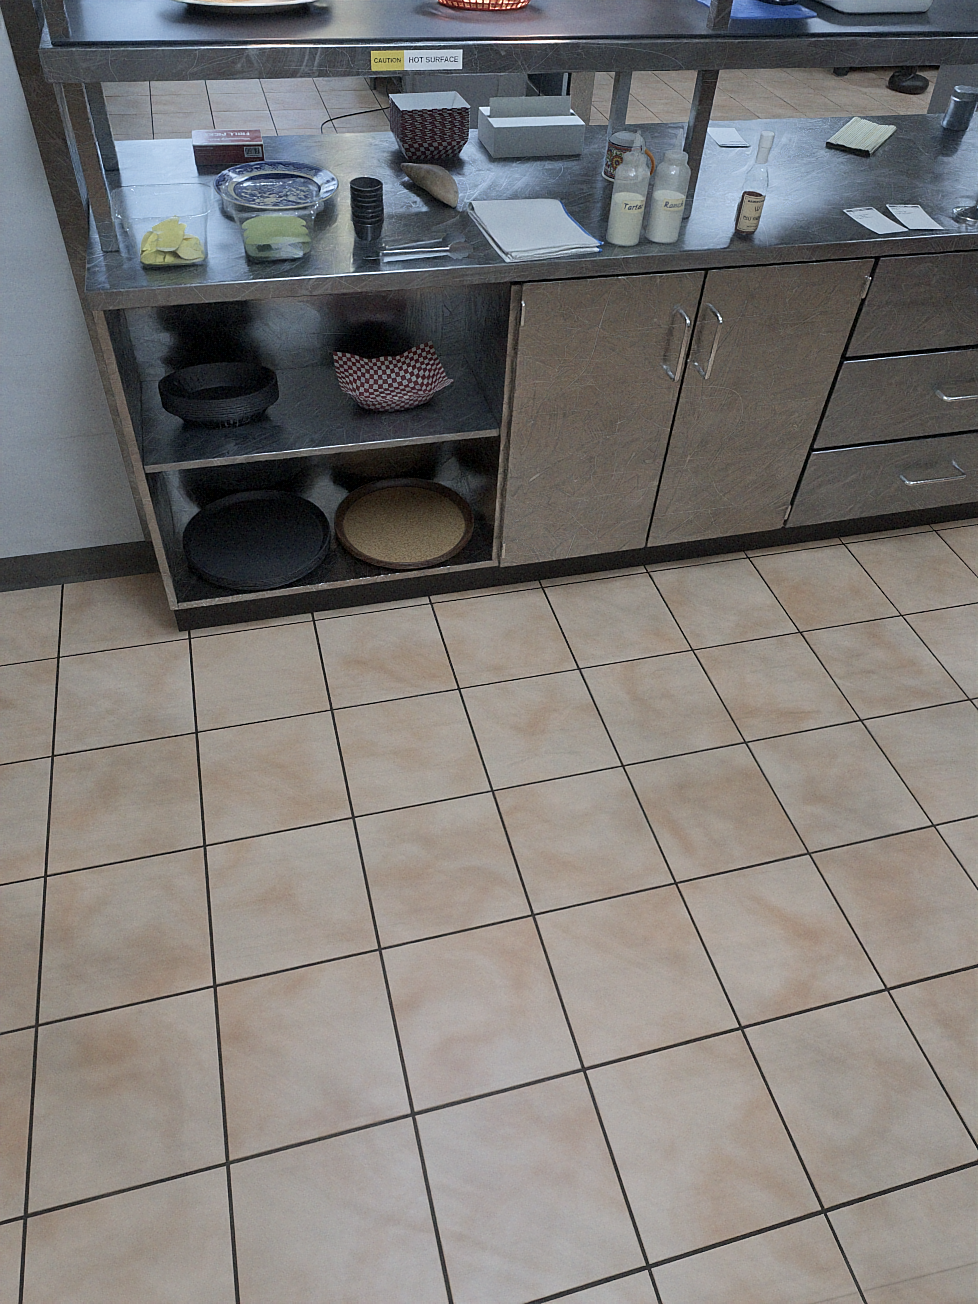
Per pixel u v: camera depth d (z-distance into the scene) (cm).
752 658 237.4
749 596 253.7
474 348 221.4
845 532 272.5
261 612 235.9
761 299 200.6
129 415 184.3
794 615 249.4
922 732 223.2
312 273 172.0
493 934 181.8
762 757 215.5
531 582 253.2
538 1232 147.3
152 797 199.5
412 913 183.9
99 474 225.0
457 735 215.4
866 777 213.0
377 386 218.7
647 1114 160.3
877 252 198.9
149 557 245.1
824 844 199.9
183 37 153.1
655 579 256.6
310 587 227.7
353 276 173.2
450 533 240.7
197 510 244.8
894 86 590.6
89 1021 166.3
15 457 216.3
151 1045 164.0
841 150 234.2
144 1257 142.3
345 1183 150.6
